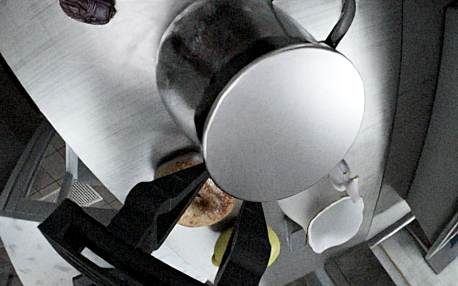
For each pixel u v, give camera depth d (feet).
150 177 0.820
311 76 0.291
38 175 3.539
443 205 1.248
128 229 0.382
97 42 0.527
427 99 1.073
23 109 2.439
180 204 0.541
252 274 0.378
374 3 0.677
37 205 1.182
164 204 0.417
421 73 0.944
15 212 1.064
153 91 0.652
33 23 0.438
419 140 1.278
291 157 0.365
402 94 0.981
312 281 4.657
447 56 0.871
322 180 0.782
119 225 0.383
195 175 0.526
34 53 0.479
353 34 0.728
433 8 0.747
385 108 0.996
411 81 0.952
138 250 0.376
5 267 4.524
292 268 1.730
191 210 0.837
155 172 0.790
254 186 0.377
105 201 4.330
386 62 0.842
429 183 1.357
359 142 1.071
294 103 0.308
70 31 0.487
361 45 0.763
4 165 1.864
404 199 1.741
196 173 0.532
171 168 0.740
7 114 2.117
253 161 0.345
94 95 0.601
